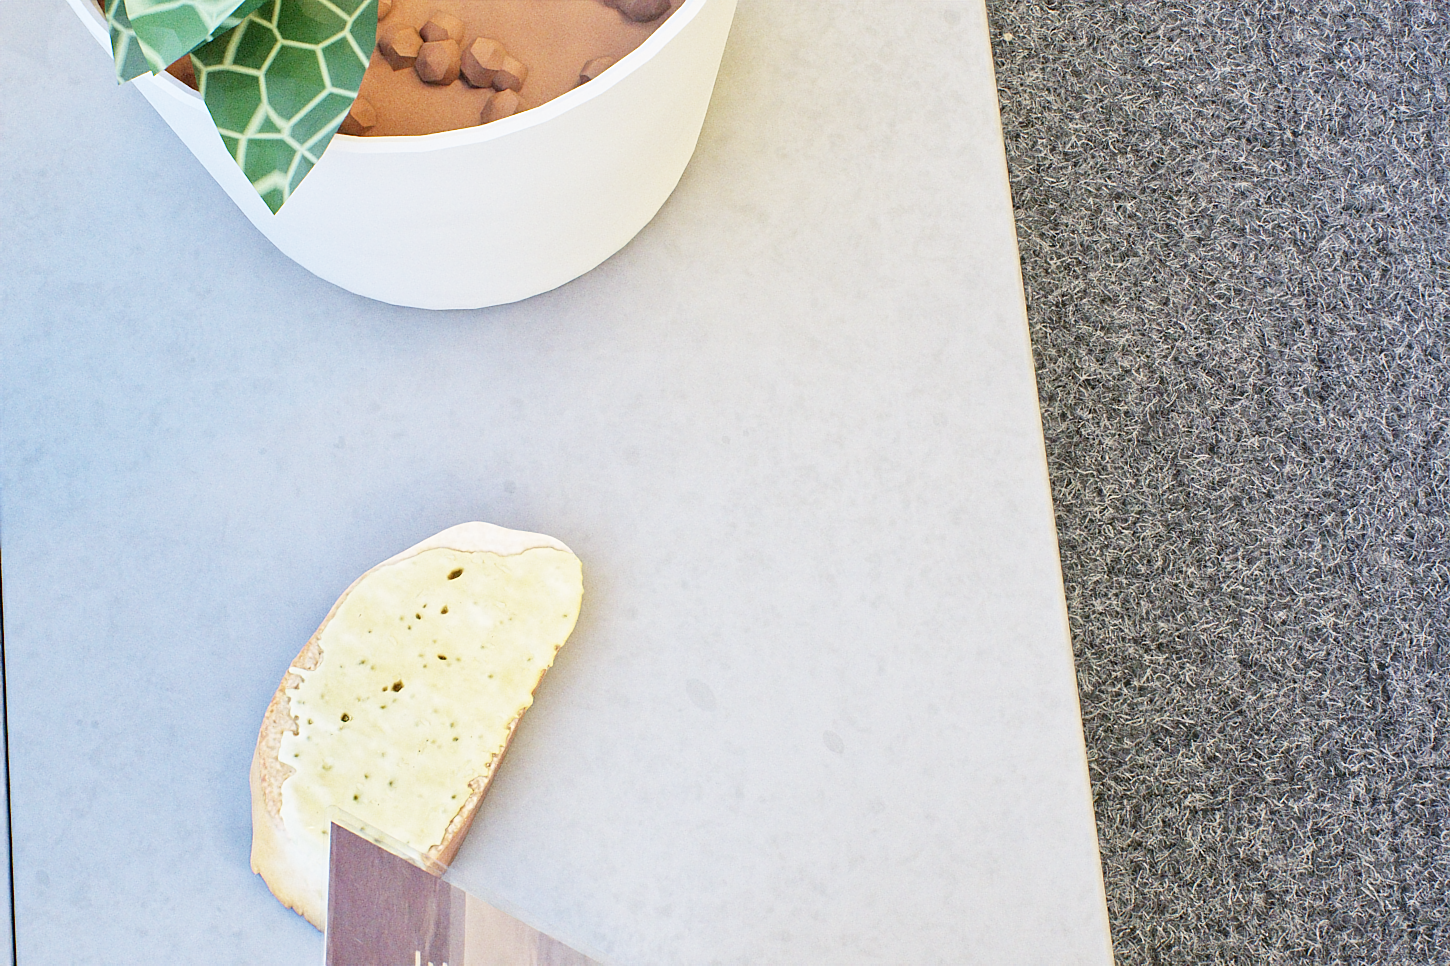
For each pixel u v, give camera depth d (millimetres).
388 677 846
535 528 874
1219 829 1324
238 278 894
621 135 774
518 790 853
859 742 857
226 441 881
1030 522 874
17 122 907
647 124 784
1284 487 1366
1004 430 882
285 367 887
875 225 899
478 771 838
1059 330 1386
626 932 843
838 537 873
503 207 784
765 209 900
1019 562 871
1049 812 852
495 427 882
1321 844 1323
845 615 867
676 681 862
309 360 887
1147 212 1401
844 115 908
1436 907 1315
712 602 868
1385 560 1357
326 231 812
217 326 890
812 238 898
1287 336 1385
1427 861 1321
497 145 729
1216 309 1389
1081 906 845
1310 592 1353
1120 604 1351
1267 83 1418
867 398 884
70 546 872
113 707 860
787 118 908
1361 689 1341
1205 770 1331
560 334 890
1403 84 1418
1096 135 1411
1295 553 1358
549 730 858
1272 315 1388
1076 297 1390
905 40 915
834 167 904
